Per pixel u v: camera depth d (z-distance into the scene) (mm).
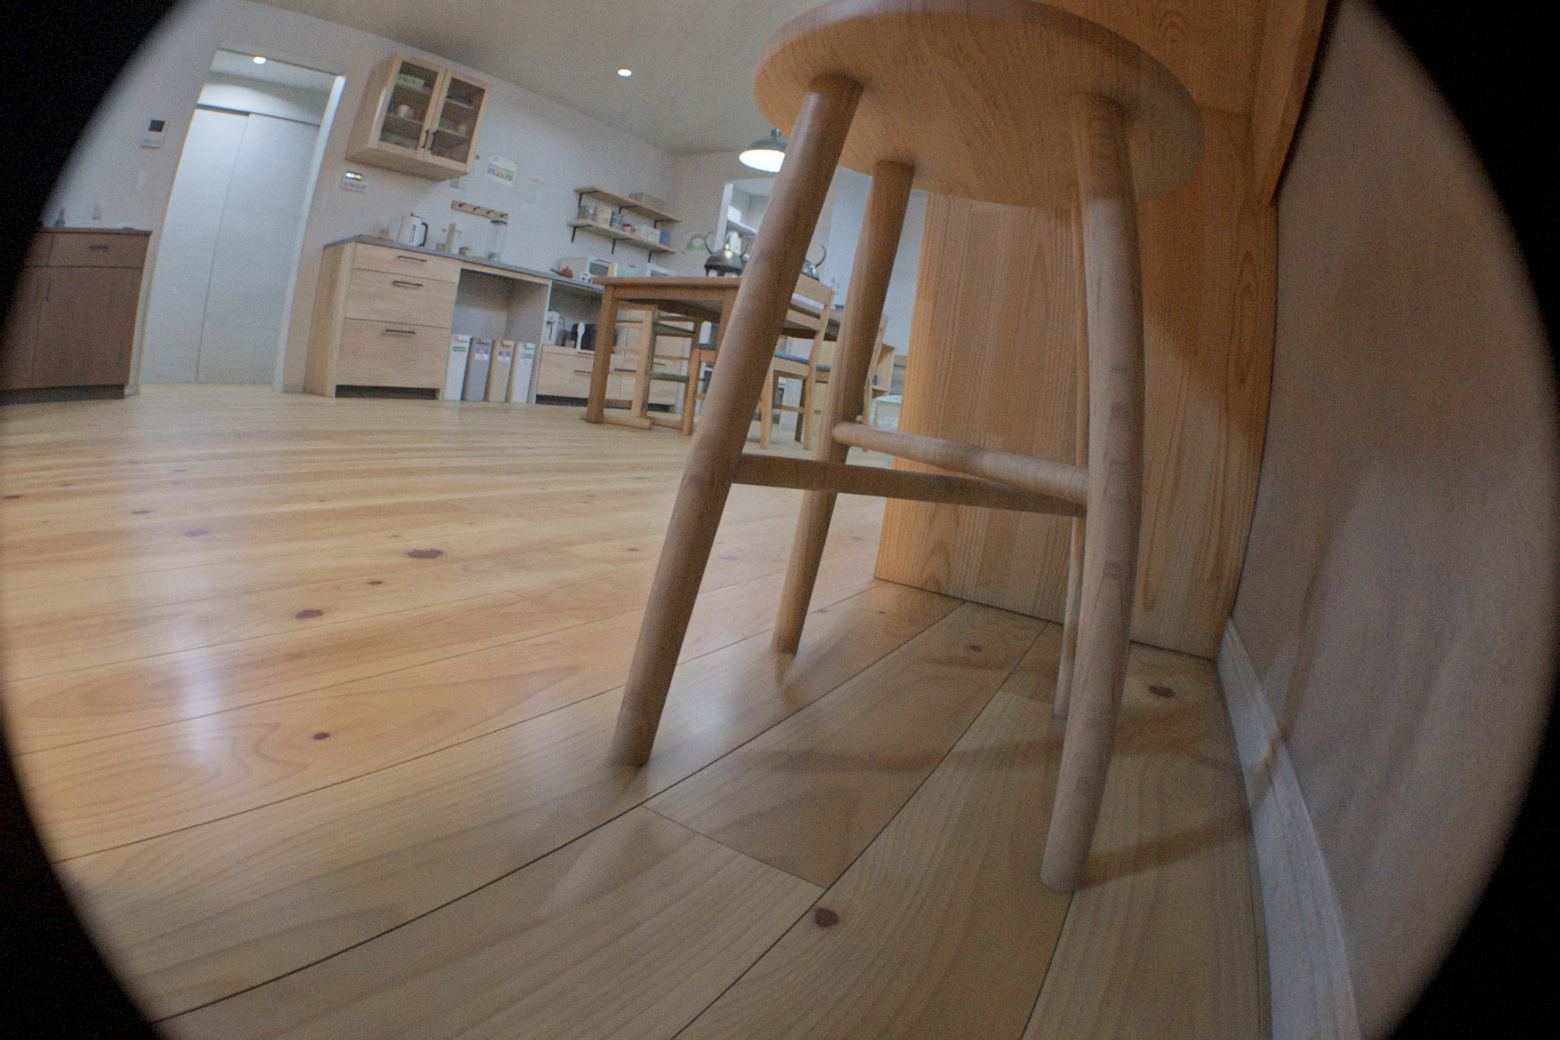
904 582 946
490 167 4255
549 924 250
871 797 397
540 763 378
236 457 1171
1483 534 152
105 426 1355
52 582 392
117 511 647
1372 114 253
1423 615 199
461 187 4107
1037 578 859
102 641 343
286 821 259
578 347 5024
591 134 4946
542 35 3392
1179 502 763
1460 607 164
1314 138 419
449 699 429
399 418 2455
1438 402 204
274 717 344
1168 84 281
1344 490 353
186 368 3671
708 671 560
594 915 262
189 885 189
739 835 342
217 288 3709
